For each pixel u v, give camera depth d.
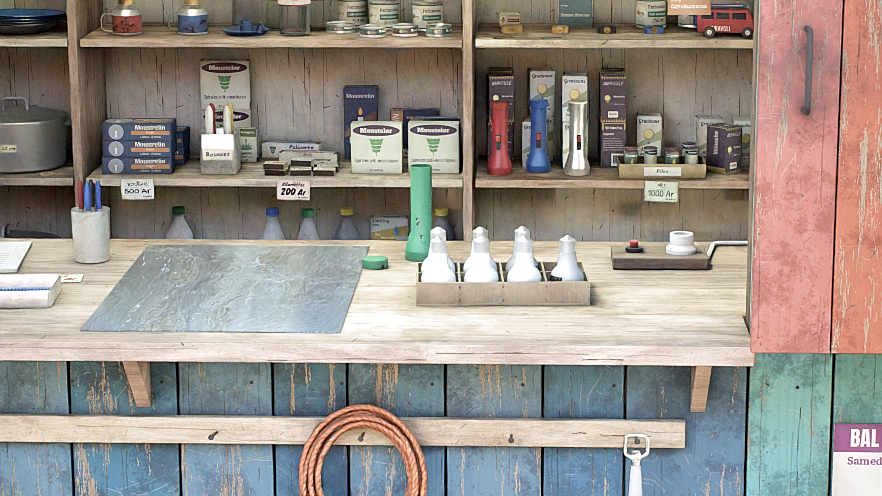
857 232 3.180
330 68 5.444
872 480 3.454
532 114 5.215
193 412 3.482
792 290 3.203
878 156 3.153
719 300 3.577
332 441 3.433
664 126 5.439
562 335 3.363
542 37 5.093
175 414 3.484
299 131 5.483
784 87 3.136
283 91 5.462
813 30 3.116
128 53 5.458
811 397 3.431
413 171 3.841
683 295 3.612
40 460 3.511
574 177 5.176
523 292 3.543
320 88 5.456
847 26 3.113
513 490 3.487
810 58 3.087
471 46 5.087
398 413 3.469
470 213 5.176
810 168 3.161
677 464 3.467
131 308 3.530
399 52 5.427
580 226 5.506
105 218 3.853
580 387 3.445
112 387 3.478
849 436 3.440
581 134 5.186
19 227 5.572
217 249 3.957
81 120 5.181
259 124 5.484
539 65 5.419
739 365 3.300
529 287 3.541
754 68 3.358
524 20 5.395
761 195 3.173
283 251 3.939
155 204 5.542
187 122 5.491
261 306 3.539
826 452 3.450
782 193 3.171
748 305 3.429
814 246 3.187
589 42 5.068
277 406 3.474
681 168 5.150
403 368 3.451
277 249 3.955
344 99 5.392
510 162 5.220
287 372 3.461
